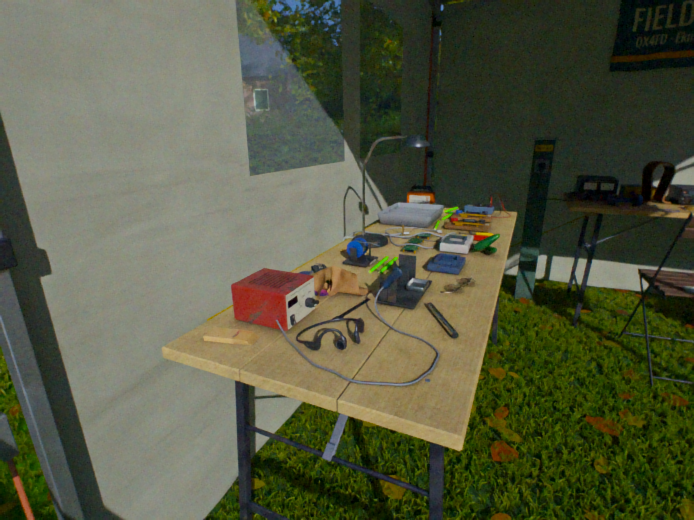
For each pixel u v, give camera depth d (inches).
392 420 23.81
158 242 37.30
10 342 25.48
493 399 70.19
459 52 114.83
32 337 28.33
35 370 27.04
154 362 38.59
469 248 56.16
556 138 95.34
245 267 49.84
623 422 63.86
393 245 60.01
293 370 28.55
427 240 61.76
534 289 116.66
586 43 101.77
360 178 79.75
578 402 68.67
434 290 42.54
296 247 60.44
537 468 54.57
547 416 65.48
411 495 51.09
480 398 70.42
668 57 94.13
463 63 115.20
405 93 99.36
